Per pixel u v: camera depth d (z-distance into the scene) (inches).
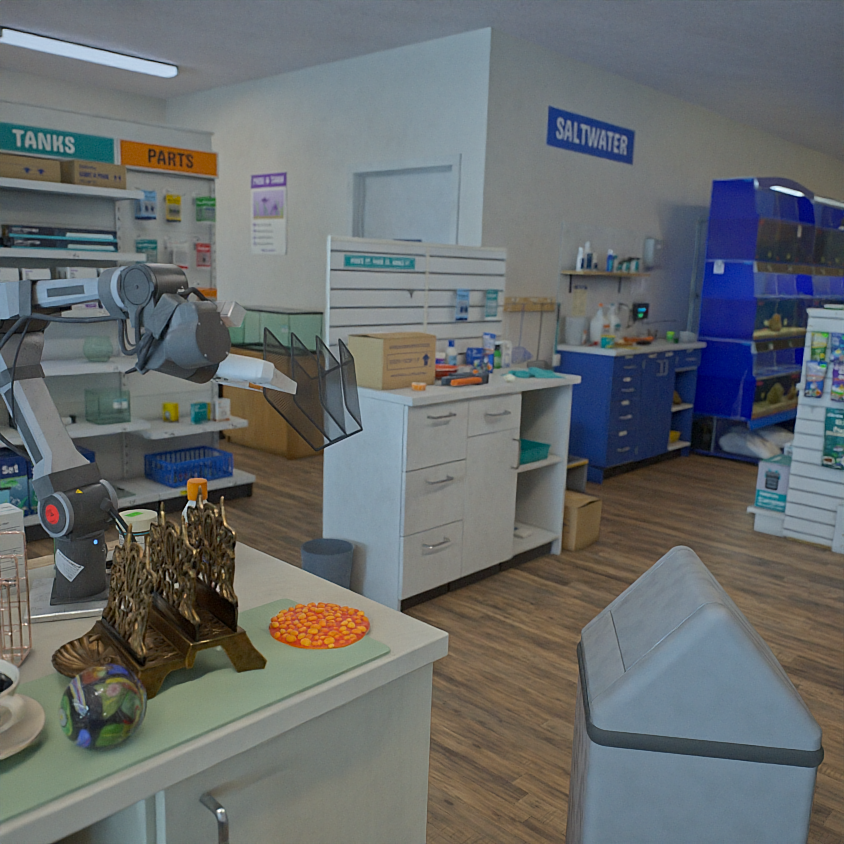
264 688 35.69
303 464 224.68
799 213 270.28
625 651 56.51
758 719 51.89
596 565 154.29
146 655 34.56
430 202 205.61
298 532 167.25
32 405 43.57
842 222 286.84
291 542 161.06
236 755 34.35
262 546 158.19
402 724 42.08
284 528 169.48
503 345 159.35
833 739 98.11
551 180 208.59
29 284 41.35
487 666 113.23
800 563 159.40
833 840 80.28
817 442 167.54
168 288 38.26
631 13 170.60
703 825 53.65
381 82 208.50
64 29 197.67
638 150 237.05
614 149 227.28
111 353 176.39
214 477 184.15
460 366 150.80
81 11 182.75
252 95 245.74
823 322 164.22
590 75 214.06
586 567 153.05
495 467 138.50
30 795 28.06
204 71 236.00
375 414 125.31
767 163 304.88
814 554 165.00
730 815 53.28
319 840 38.85
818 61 202.27
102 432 163.94
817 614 135.08
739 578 150.18
